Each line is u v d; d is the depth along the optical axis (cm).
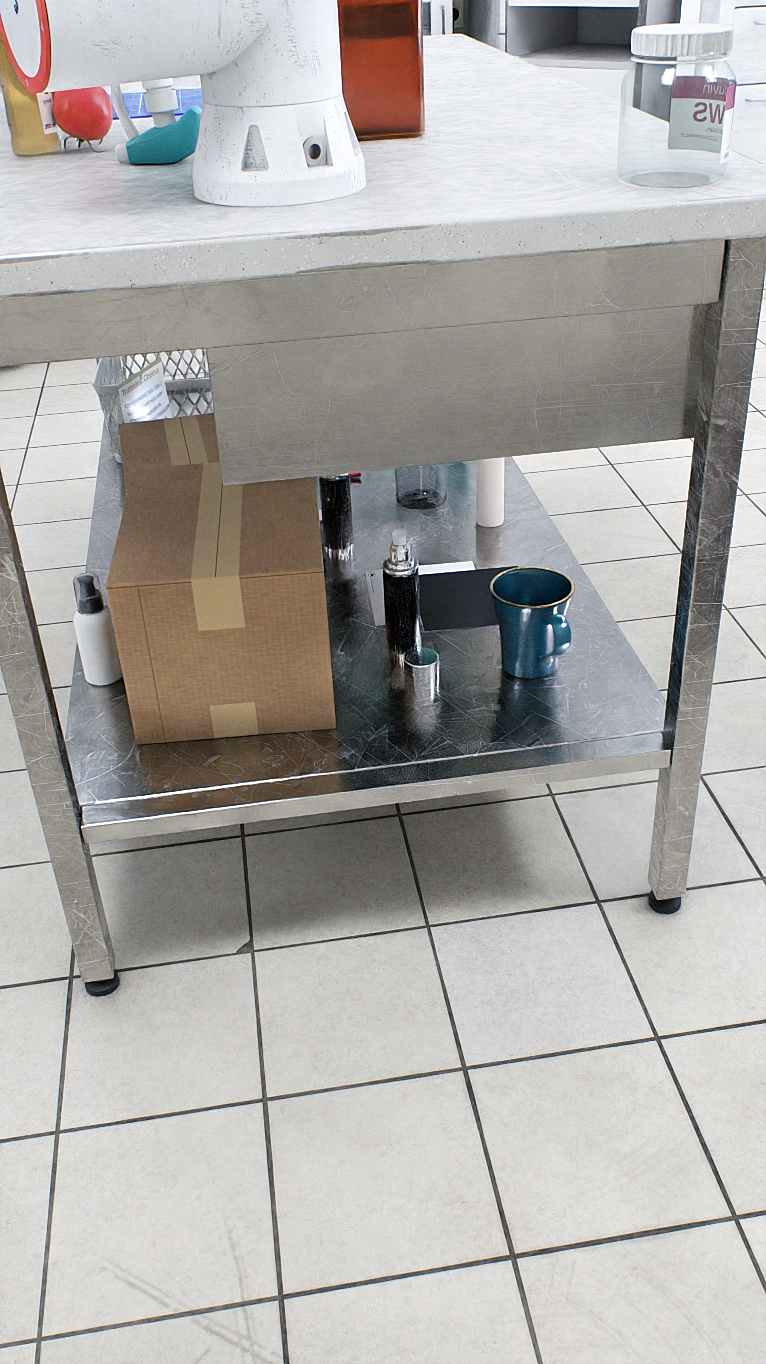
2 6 89.5
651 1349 97.9
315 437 104.8
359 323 97.3
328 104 96.6
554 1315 100.6
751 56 388.0
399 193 99.3
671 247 97.9
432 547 167.4
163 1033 127.5
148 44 87.8
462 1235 106.9
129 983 133.6
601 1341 98.6
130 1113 119.2
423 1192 110.6
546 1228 107.2
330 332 97.3
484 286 97.2
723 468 108.8
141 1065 124.1
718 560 114.1
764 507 228.0
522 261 96.6
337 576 161.4
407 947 136.5
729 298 100.3
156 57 89.1
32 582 214.7
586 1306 101.1
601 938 136.4
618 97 328.9
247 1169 113.4
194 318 95.0
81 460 261.5
